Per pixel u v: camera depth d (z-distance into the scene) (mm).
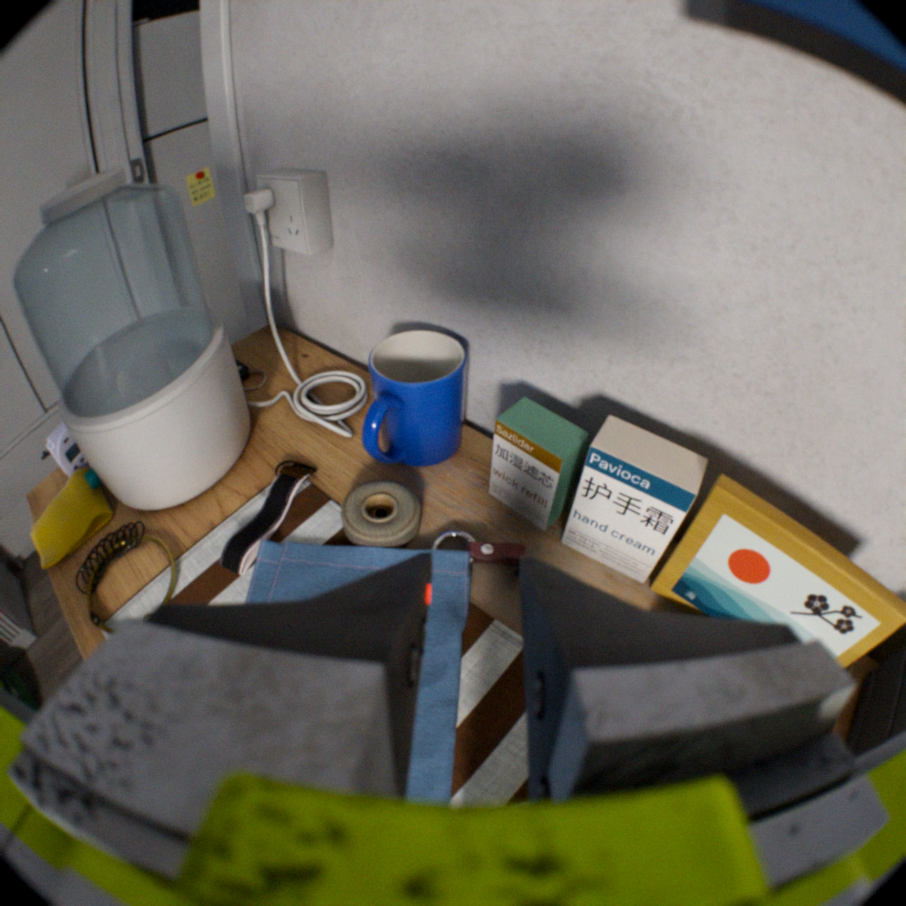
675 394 311
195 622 57
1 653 836
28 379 992
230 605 64
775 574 240
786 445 267
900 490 211
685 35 154
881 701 202
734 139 181
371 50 275
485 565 356
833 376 218
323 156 384
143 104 820
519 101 247
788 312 221
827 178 156
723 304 249
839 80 111
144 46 683
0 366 871
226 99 390
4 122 497
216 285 1392
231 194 498
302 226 415
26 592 1072
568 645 57
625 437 296
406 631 67
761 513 232
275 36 307
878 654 271
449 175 320
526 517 385
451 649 298
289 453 437
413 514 365
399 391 360
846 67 101
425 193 344
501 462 368
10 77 404
